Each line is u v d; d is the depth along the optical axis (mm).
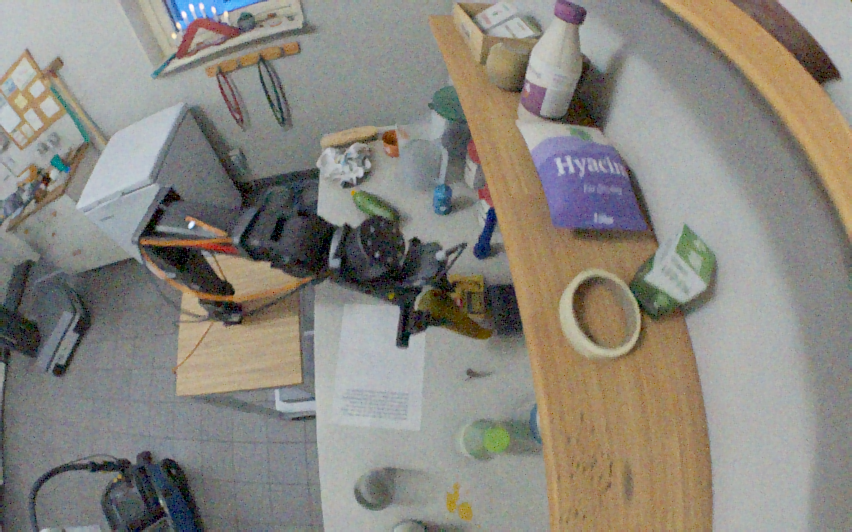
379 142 903
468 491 586
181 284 1799
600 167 300
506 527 555
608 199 301
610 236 345
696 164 247
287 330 775
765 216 168
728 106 173
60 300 1532
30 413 1491
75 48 689
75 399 1545
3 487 1204
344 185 848
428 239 778
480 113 423
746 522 168
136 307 1762
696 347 289
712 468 243
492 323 702
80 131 1107
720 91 175
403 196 826
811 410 118
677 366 288
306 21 1058
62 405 1527
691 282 232
